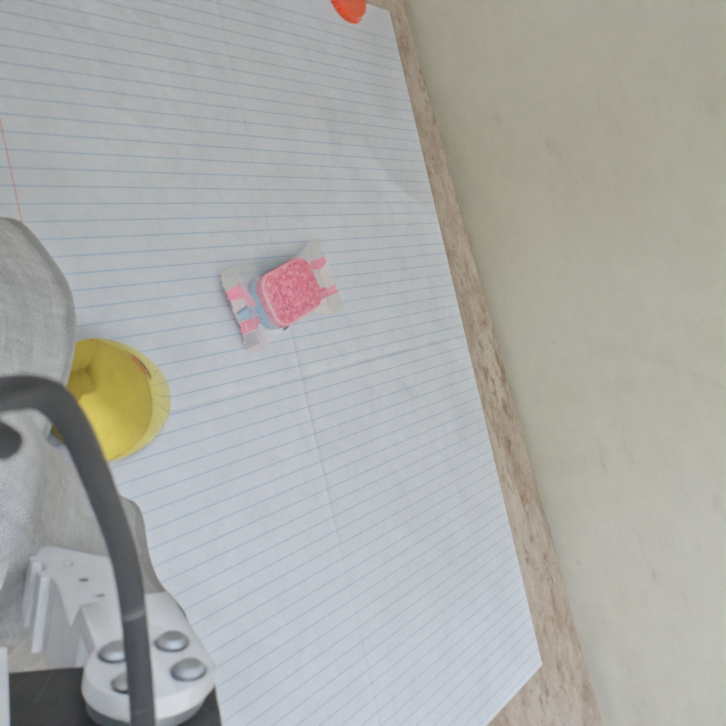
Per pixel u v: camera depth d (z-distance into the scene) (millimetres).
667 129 513
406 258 500
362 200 476
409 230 509
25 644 225
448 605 462
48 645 198
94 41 346
